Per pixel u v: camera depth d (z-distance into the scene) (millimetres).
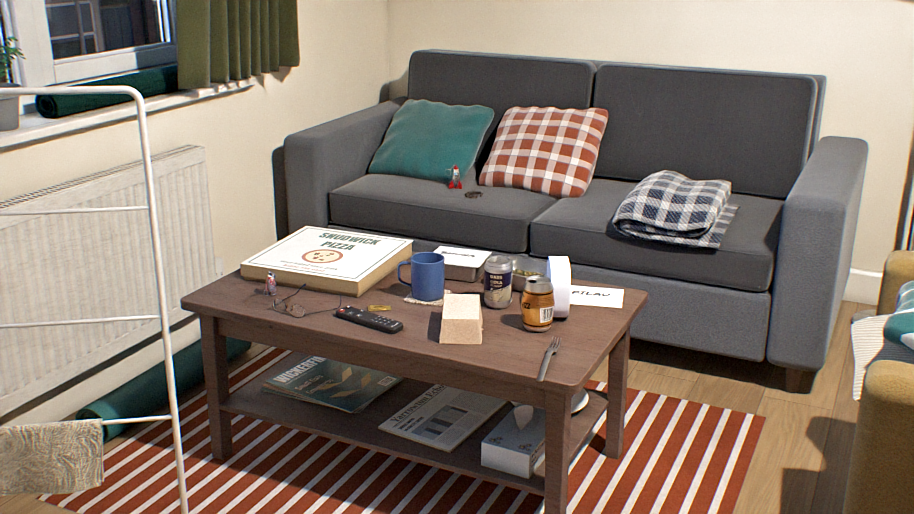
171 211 2788
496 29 3720
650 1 3434
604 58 3570
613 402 2391
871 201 3319
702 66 3425
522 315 2117
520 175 3216
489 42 3750
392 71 3977
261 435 2542
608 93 3297
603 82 3299
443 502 2259
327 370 2514
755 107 3096
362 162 3452
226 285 2365
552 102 3385
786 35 3273
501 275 2193
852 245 3228
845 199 2574
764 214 2992
